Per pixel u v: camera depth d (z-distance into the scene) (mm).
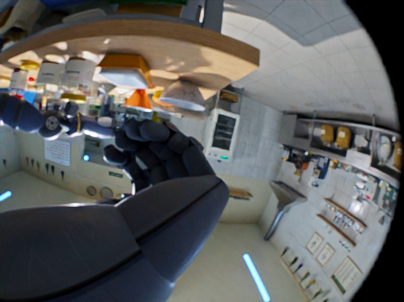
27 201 2270
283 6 355
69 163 3192
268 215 3191
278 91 1820
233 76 250
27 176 3172
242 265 2039
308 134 2283
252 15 608
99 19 202
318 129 1964
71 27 158
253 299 1215
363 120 644
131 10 509
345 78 485
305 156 2106
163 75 355
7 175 2636
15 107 179
